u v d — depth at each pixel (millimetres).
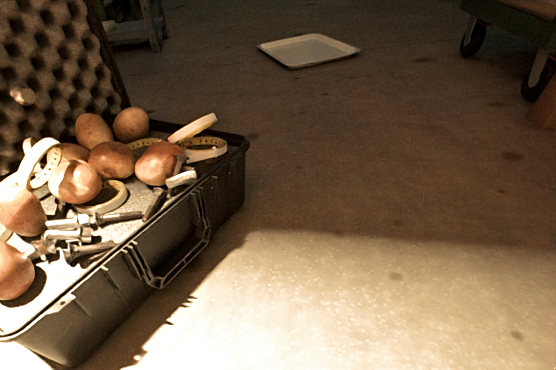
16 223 404
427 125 776
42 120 519
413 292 460
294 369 404
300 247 546
